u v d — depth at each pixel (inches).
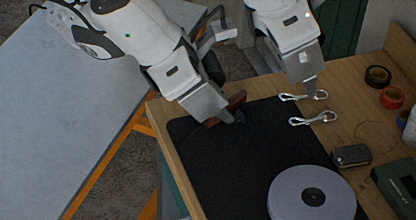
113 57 40.16
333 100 48.61
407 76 50.73
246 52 101.10
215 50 101.38
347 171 43.66
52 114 52.29
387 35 52.15
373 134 46.27
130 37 37.72
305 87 40.40
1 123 51.28
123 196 80.34
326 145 45.29
